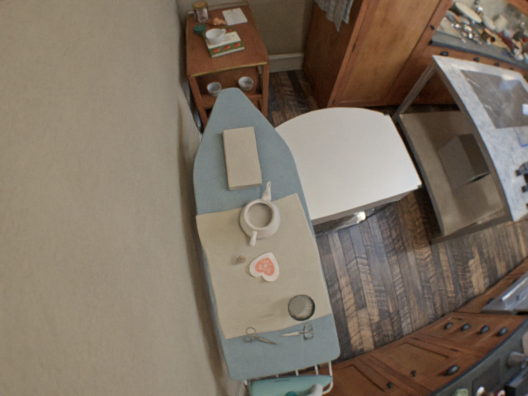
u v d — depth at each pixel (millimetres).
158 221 628
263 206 846
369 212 1768
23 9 142
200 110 1484
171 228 732
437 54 1346
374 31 1174
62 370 163
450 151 1535
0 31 118
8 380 90
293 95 2089
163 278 569
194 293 816
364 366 1164
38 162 211
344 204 956
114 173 420
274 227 770
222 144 931
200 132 1751
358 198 966
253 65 1142
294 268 794
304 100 2074
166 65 951
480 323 991
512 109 1118
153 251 549
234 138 913
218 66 1193
